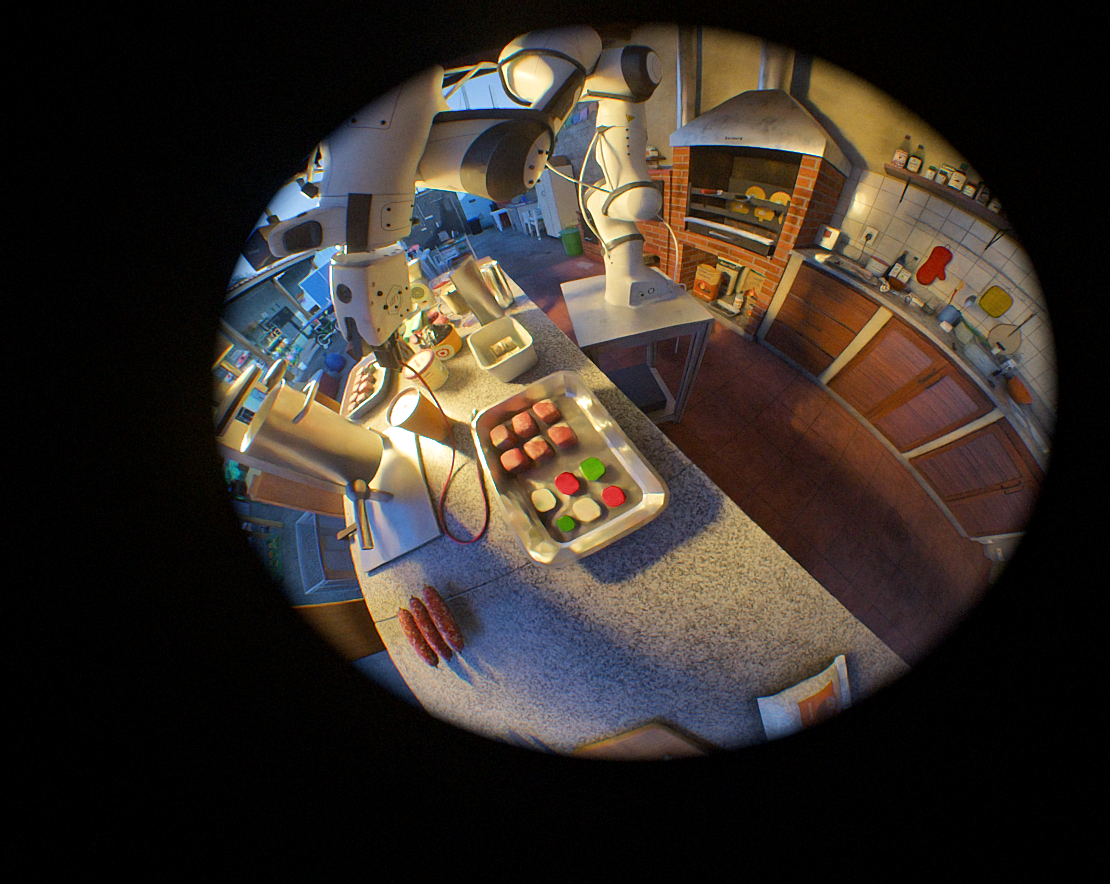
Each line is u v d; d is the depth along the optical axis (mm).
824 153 425
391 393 432
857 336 959
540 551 229
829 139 406
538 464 331
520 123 84
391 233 99
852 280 782
